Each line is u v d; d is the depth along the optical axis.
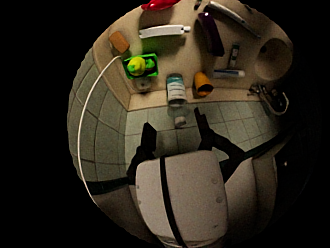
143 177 0.072
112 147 0.184
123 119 0.277
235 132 0.365
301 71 0.580
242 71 0.326
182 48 0.222
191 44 0.213
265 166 0.248
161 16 0.099
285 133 0.441
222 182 0.062
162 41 0.181
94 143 0.110
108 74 0.152
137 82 0.274
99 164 0.108
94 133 0.115
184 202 0.053
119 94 0.234
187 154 0.082
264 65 0.433
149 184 0.066
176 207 0.050
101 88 0.140
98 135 0.130
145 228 0.116
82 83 0.054
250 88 0.496
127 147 0.262
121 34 0.088
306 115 0.549
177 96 0.260
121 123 0.260
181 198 0.055
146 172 0.075
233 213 0.216
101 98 0.146
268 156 0.257
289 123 0.480
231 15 0.097
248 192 0.265
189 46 0.219
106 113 0.173
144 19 0.087
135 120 0.310
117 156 0.199
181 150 0.298
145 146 0.110
